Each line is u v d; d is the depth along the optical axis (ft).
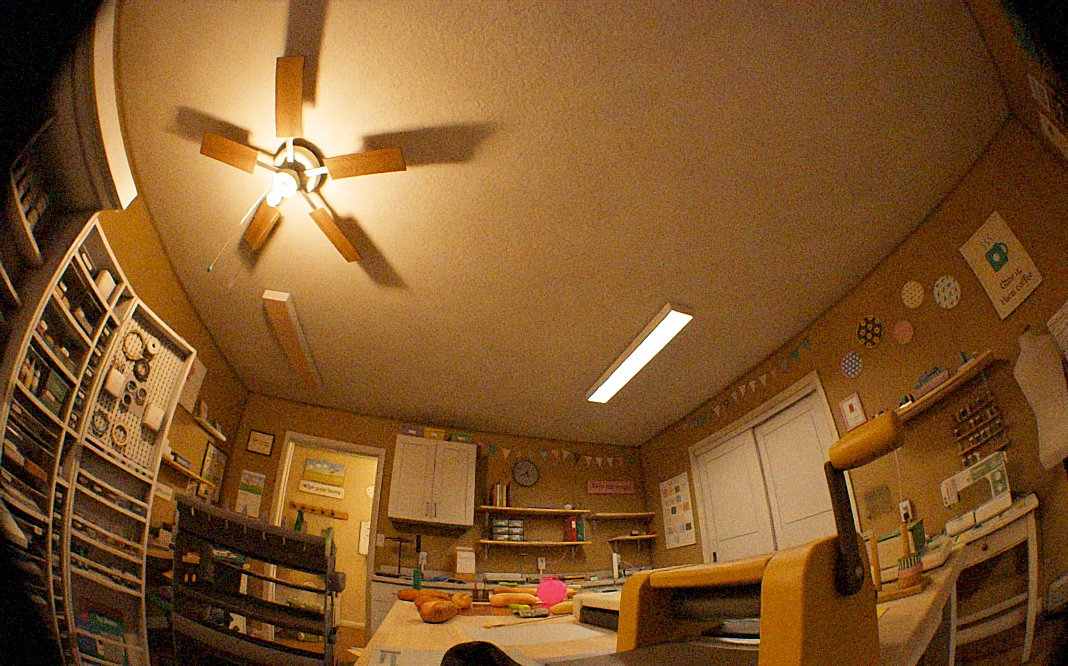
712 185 4.583
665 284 6.413
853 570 0.547
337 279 5.841
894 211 4.379
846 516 0.620
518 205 4.921
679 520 10.909
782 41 2.561
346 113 3.338
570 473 12.609
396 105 3.406
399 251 5.472
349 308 6.553
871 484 5.218
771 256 5.717
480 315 7.014
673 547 10.819
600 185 4.668
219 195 3.736
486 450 11.950
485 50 2.975
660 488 12.254
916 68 2.012
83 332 1.498
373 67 2.906
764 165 4.185
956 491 2.870
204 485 6.481
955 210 3.532
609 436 13.027
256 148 3.332
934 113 2.463
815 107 3.226
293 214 4.477
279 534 2.916
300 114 2.959
